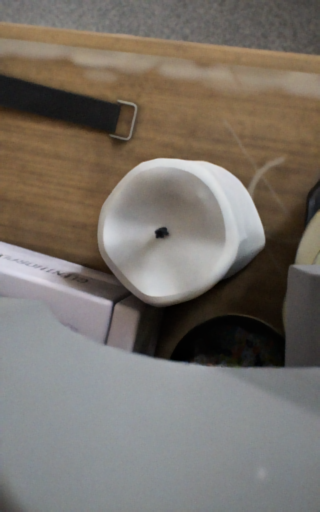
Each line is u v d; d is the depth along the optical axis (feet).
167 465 0.181
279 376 0.233
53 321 0.308
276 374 0.234
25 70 1.251
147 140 1.192
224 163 1.153
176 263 0.971
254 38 4.006
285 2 3.922
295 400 0.215
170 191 0.948
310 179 1.109
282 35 3.952
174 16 4.145
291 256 1.137
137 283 0.985
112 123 1.199
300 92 1.096
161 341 1.235
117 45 1.187
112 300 1.049
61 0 4.371
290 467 0.178
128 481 0.174
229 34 4.051
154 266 0.983
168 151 1.182
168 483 0.173
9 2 4.493
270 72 1.107
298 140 1.107
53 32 1.230
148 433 0.198
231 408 0.211
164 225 0.978
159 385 0.229
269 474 0.175
